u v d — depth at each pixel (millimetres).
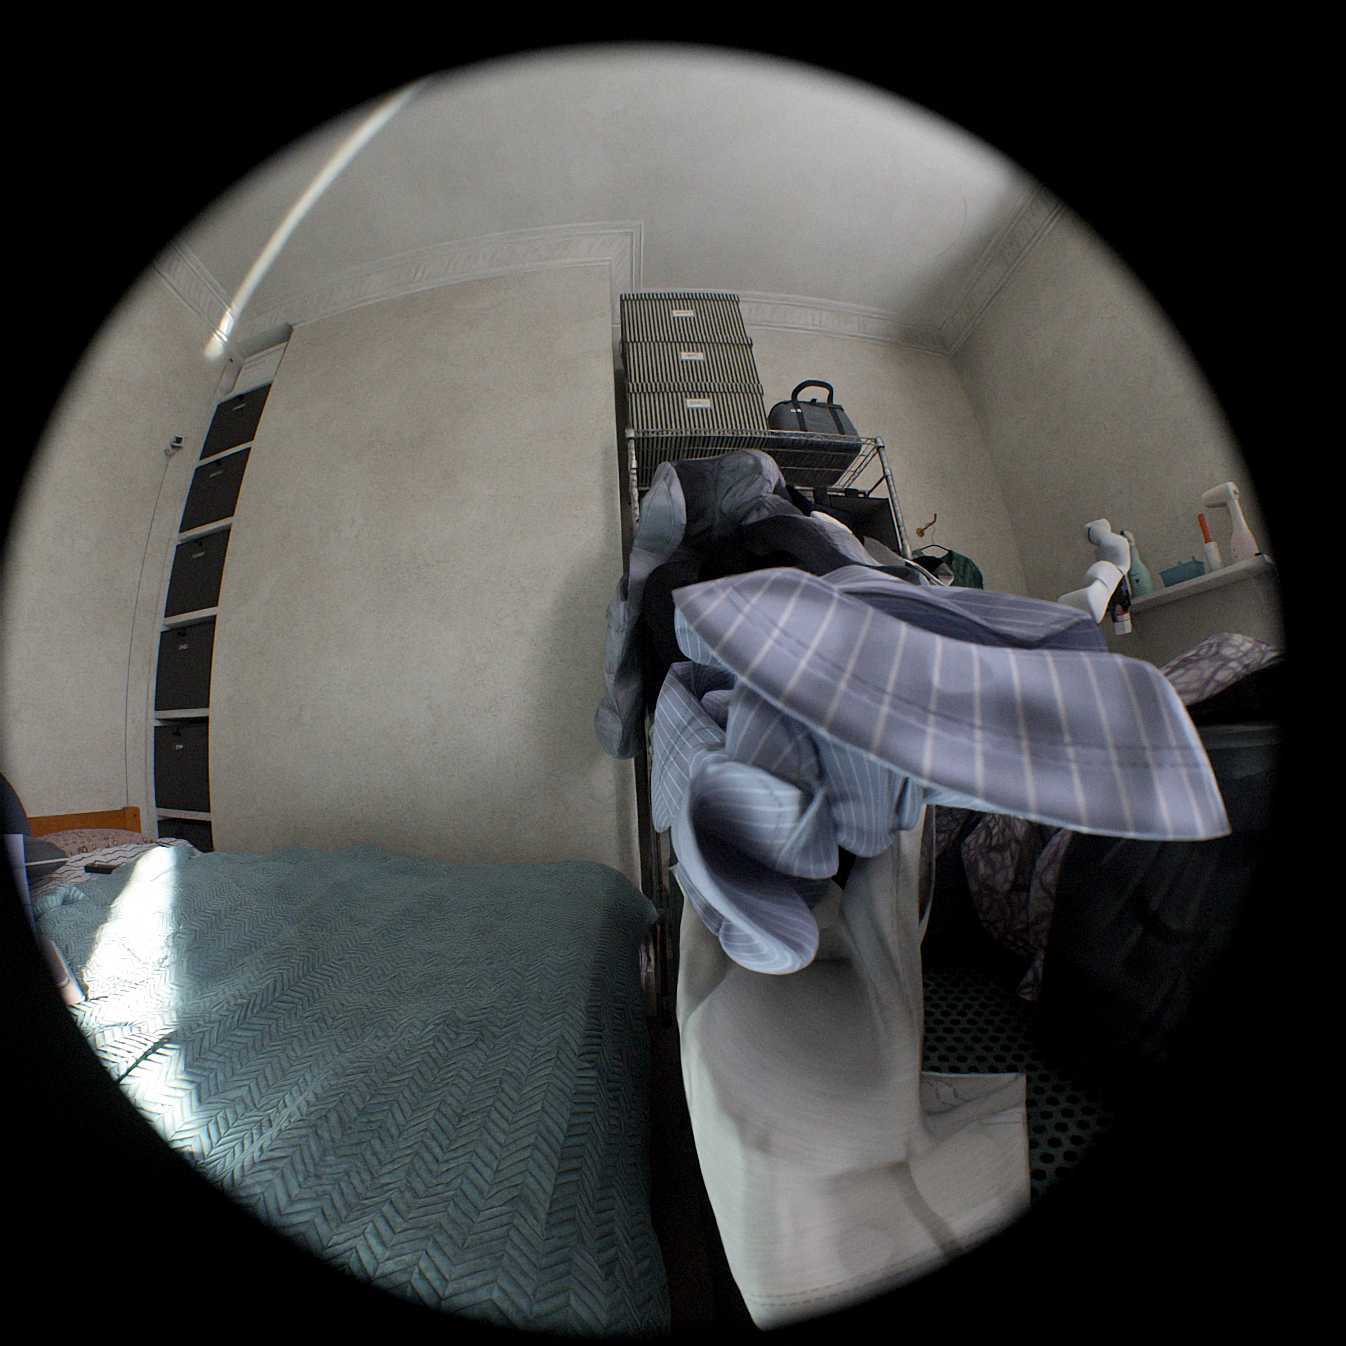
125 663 1161
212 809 1230
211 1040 247
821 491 1464
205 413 1422
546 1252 153
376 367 1440
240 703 1276
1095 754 52
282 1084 253
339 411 1414
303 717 1274
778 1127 92
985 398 1755
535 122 877
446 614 1317
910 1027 107
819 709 72
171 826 1238
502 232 1353
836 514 1183
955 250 1294
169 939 411
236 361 1529
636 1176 287
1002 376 1590
